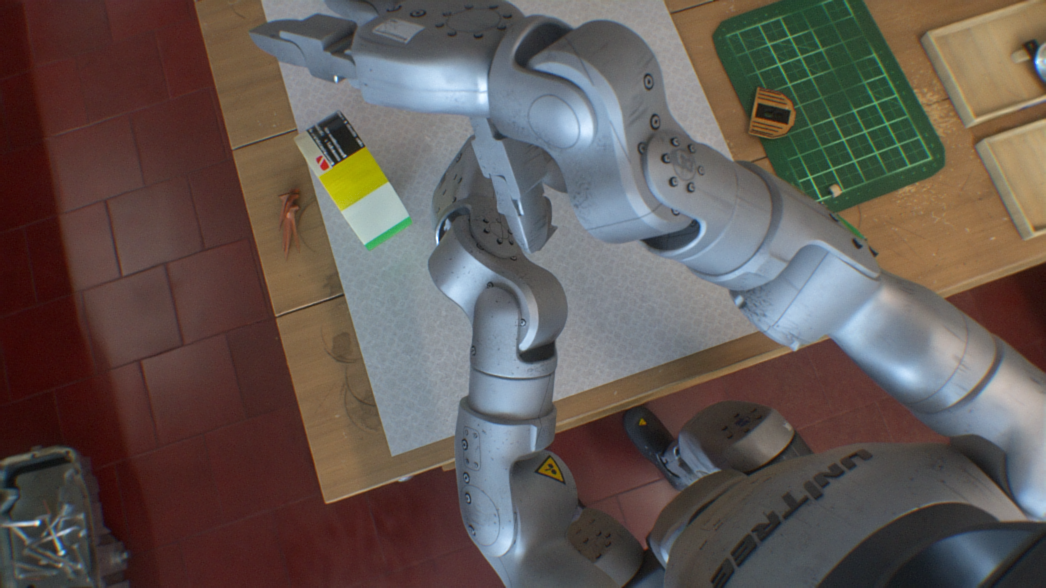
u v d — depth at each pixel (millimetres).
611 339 684
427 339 686
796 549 418
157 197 1639
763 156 728
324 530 1472
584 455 1501
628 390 676
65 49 1728
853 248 378
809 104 737
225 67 756
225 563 1460
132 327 1572
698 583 470
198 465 1504
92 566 1348
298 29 378
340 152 597
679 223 326
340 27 373
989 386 394
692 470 1120
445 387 676
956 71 742
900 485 416
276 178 728
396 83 345
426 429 667
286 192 698
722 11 765
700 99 739
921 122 732
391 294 696
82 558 1393
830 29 756
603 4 765
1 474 1394
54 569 1366
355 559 1459
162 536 1472
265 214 719
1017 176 716
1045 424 390
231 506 1485
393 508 1481
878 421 1509
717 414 916
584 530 873
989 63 744
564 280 698
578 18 762
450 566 1454
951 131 732
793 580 403
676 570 558
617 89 298
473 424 469
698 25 761
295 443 1512
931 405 408
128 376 1548
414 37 338
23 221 1630
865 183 717
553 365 471
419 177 723
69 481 1434
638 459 1498
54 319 1578
